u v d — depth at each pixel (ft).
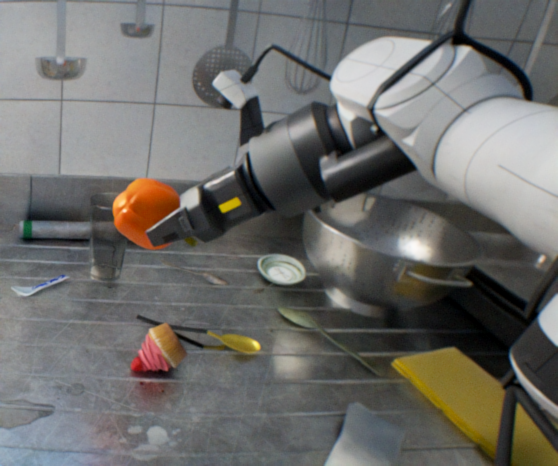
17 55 2.942
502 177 0.606
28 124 3.179
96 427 1.811
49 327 2.400
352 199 2.758
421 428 1.630
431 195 2.988
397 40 0.886
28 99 3.095
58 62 2.520
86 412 1.881
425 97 0.753
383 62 0.886
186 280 2.772
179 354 1.959
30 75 3.001
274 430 1.727
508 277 2.437
